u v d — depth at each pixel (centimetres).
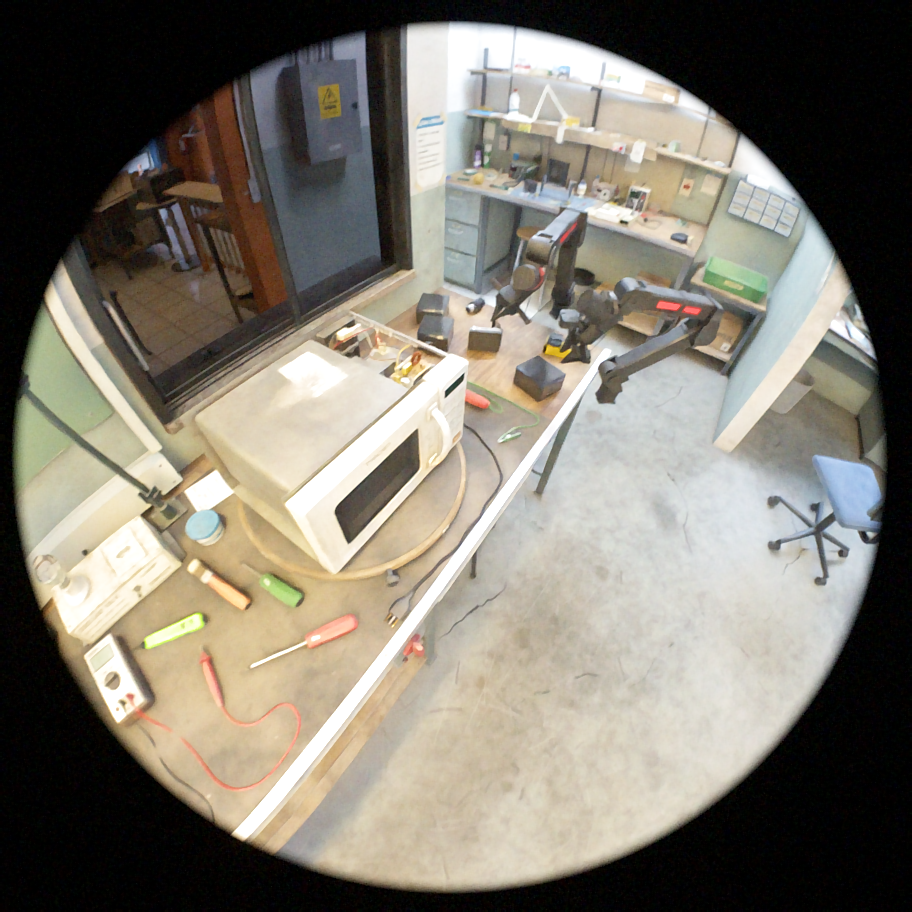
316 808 115.9
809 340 159.0
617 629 159.1
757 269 244.5
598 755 129.1
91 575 67.9
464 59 240.5
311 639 69.1
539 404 115.3
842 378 247.5
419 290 147.7
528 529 188.8
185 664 66.9
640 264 294.2
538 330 140.3
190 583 77.2
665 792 119.2
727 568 176.9
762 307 228.7
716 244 251.3
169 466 86.9
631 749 130.0
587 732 134.3
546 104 251.4
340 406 70.2
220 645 69.8
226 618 73.2
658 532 189.3
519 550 181.6
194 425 69.4
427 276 147.5
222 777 55.5
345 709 64.3
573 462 216.2
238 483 86.0
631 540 186.2
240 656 68.8
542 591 169.4
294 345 81.2
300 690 65.9
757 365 208.3
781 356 172.4
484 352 130.8
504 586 170.5
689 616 162.3
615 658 151.6
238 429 66.0
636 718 136.9
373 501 77.3
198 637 70.4
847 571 173.4
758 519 194.8
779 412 248.8
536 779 124.4
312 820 113.1
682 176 235.3
